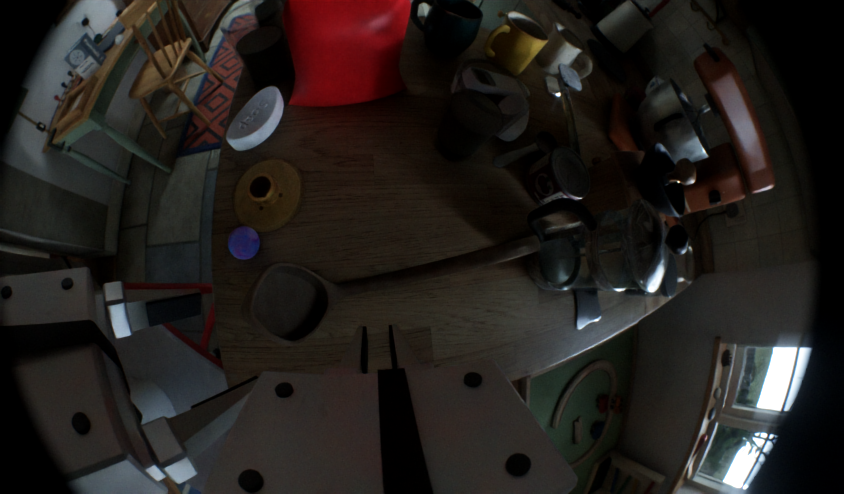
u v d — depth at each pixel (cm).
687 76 35.6
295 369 23.2
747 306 25.1
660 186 18.6
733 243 32.4
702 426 29.2
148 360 29.9
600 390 69.2
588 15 52.6
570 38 31.3
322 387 6.7
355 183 27.3
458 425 5.3
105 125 44.1
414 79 31.1
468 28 26.0
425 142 29.7
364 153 28.1
